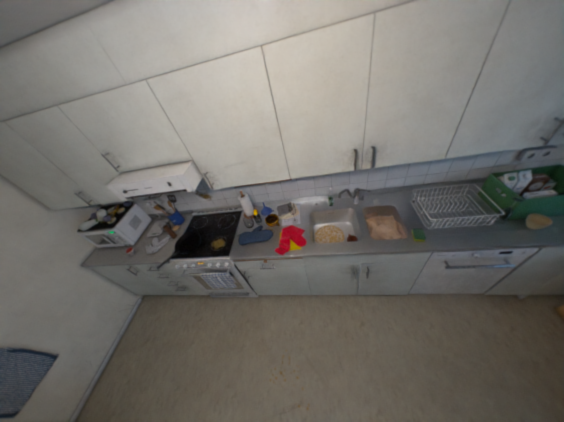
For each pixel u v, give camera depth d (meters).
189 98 1.003
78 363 1.888
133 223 2.011
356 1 0.724
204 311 2.280
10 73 1.002
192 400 1.730
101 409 1.833
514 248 1.216
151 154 1.266
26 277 1.616
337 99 0.948
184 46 0.862
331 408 1.508
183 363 1.950
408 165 1.539
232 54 0.859
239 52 0.852
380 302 1.942
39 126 1.191
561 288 1.529
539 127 0.960
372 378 1.574
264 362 1.808
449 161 1.486
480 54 0.789
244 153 1.202
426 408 1.404
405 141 1.065
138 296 2.547
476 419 1.323
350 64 0.848
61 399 1.748
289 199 1.899
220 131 1.115
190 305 2.373
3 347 1.469
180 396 1.770
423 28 0.750
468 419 1.330
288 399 1.597
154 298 2.555
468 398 1.393
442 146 1.067
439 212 1.483
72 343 1.859
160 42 0.860
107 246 2.051
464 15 0.717
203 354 1.967
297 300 2.133
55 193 1.620
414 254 1.377
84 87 1.020
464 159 1.464
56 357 1.710
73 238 1.944
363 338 1.770
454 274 1.533
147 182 1.241
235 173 1.316
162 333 2.209
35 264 1.673
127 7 0.788
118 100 1.041
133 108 1.064
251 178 1.335
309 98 0.956
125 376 1.984
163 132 1.149
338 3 0.731
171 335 2.171
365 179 1.666
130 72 0.953
